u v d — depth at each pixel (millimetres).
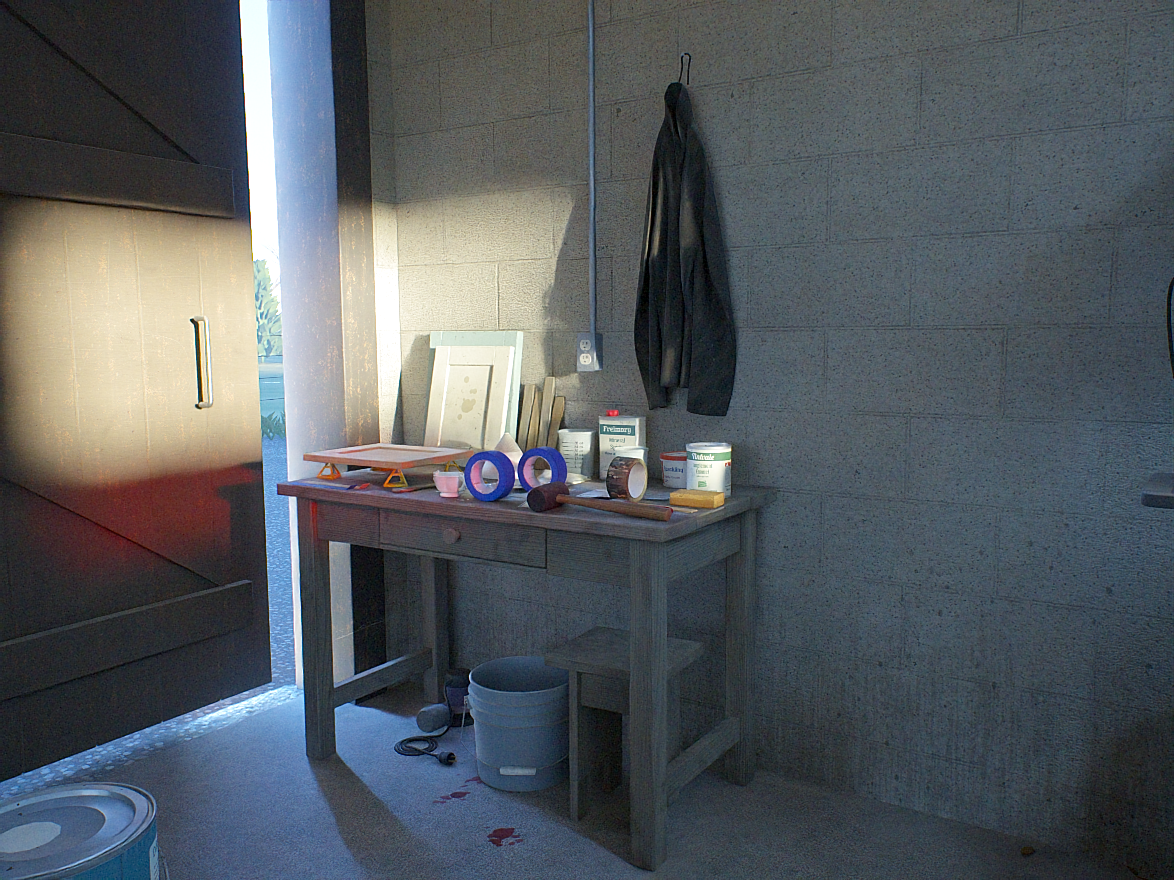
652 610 2059
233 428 3033
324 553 2656
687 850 2212
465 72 2922
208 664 3007
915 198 2254
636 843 2138
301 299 3038
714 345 2528
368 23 2992
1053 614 2181
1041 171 2109
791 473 2482
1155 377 2032
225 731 2895
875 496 2372
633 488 2329
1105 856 2174
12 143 2422
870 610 2406
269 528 5955
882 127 2280
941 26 2190
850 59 2304
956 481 2266
